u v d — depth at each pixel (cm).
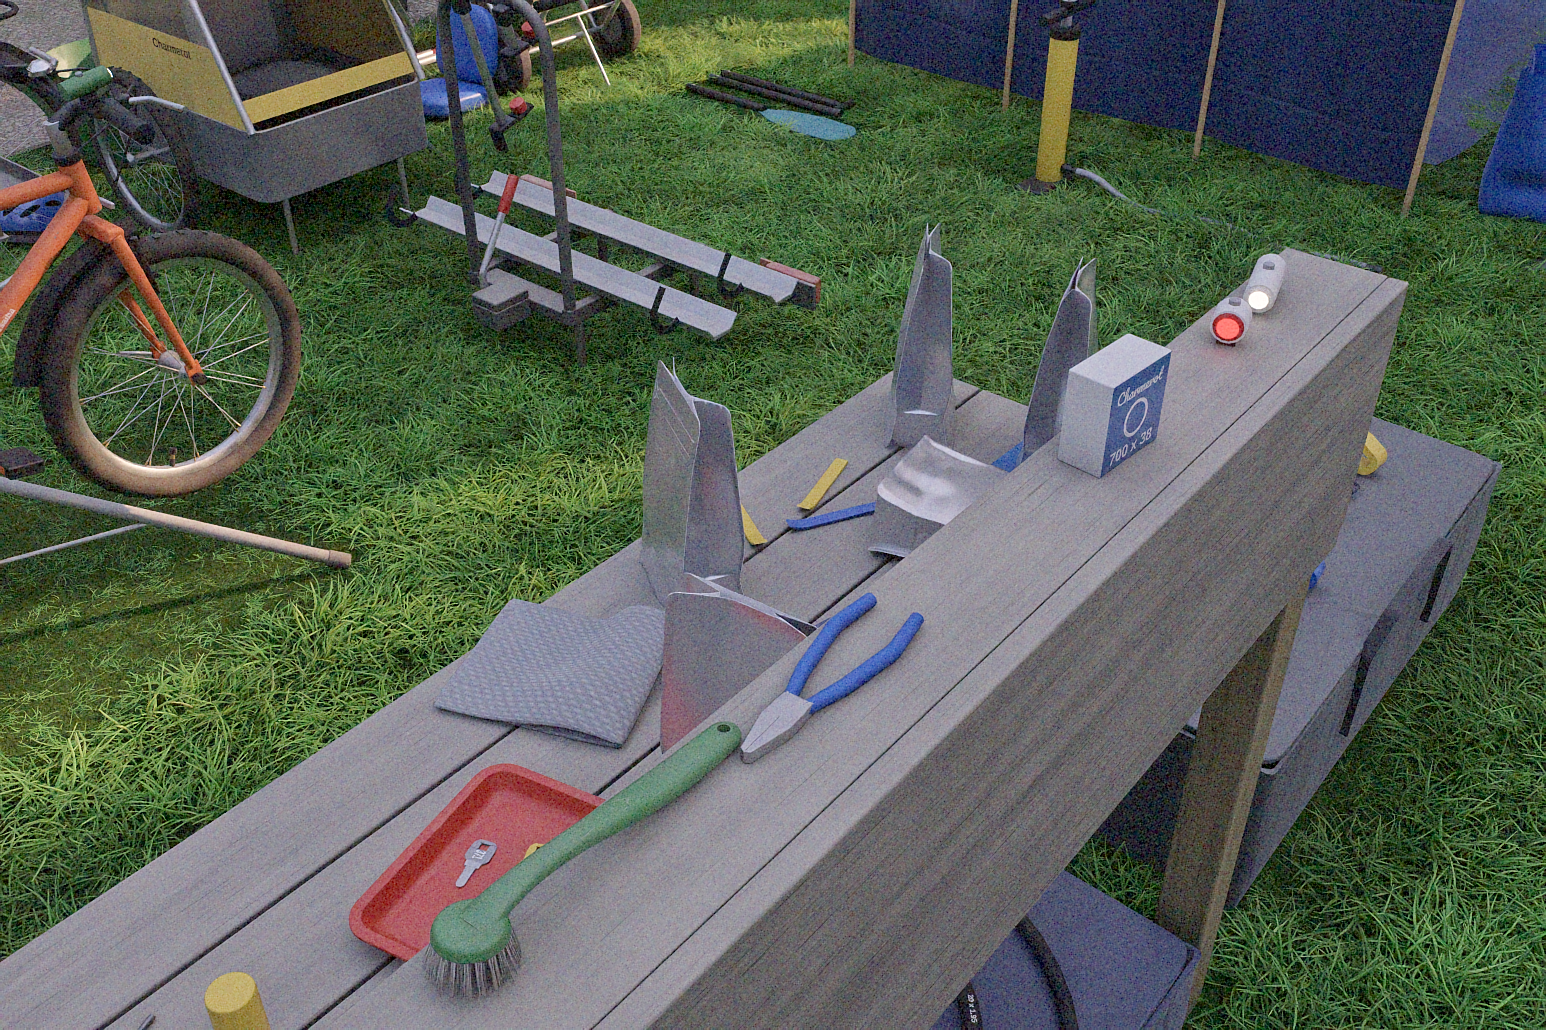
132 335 375.5
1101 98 487.4
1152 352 117.6
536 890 83.4
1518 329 376.7
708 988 80.1
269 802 129.5
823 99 516.8
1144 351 117.8
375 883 118.8
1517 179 433.0
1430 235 419.1
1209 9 454.5
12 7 356.3
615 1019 76.4
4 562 277.8
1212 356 134.5
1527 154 425.7
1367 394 150.5
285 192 398.8
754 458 327.8
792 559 158.9
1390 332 148.4
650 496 151.1
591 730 134.7
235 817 128.0
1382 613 229.9
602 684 137.7
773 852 85.7
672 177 456.2
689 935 80.9
